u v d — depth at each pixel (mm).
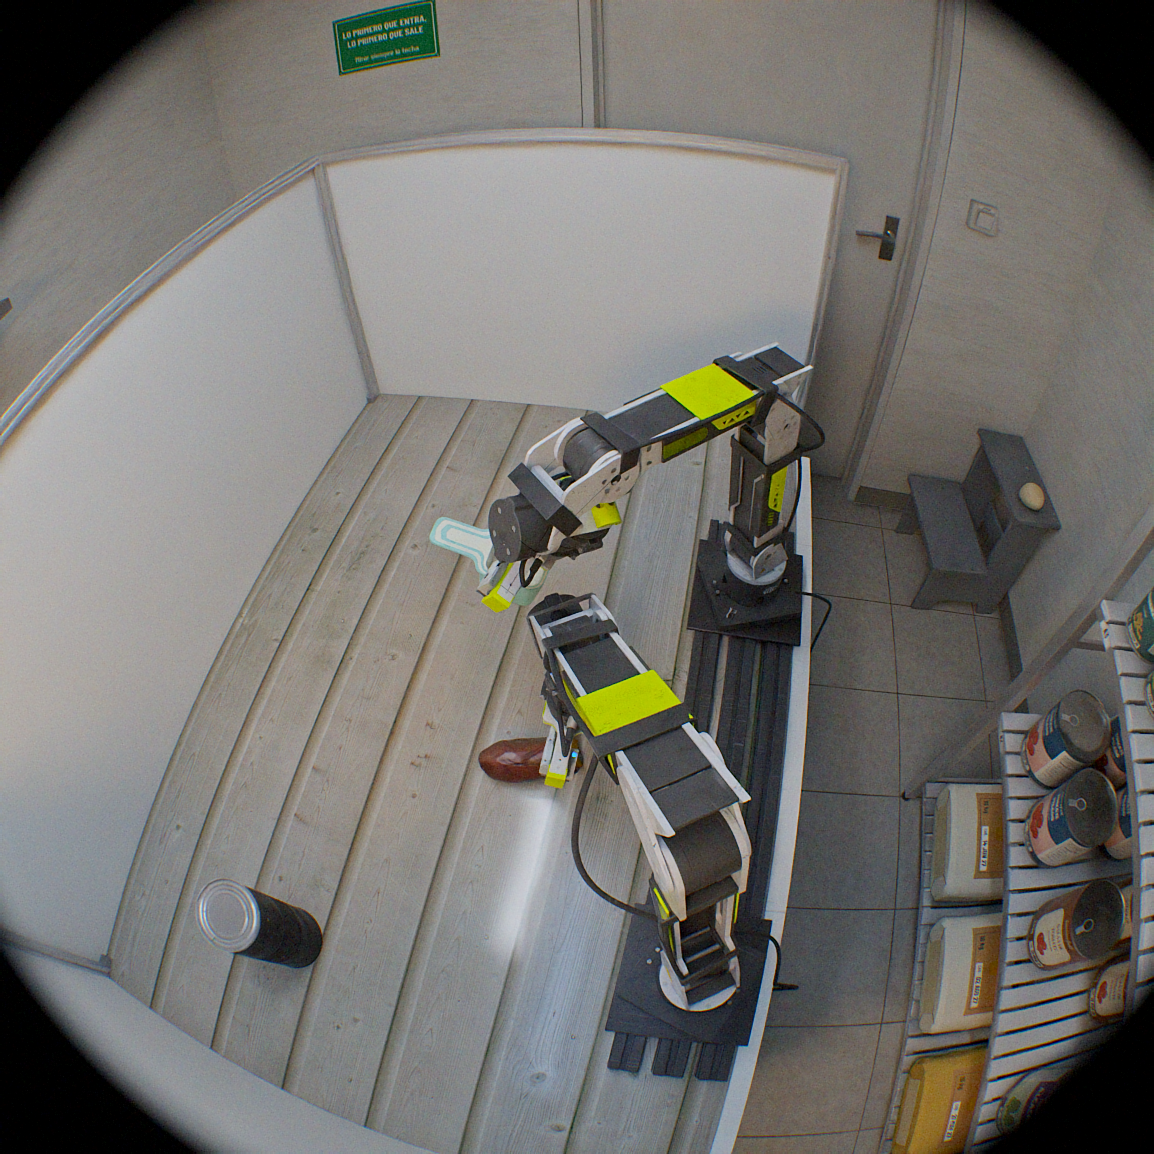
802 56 1144
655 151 919
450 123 1391
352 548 1204
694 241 1050
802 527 1210
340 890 810
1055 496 1576
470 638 1076
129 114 969
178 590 931
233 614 1101
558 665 604
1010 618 1829
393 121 1389
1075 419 1443
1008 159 1103
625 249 1094
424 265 1194
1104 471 1288
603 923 789
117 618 784
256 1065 612
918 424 1905
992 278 1414
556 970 747
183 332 818
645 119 1407
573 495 586
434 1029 686
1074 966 738
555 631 616
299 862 833
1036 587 1667
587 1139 580
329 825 873
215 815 869
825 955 1324
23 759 572
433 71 1254
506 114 1358
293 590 1146
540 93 1297
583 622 621
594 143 927
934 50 992
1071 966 740
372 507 1269
